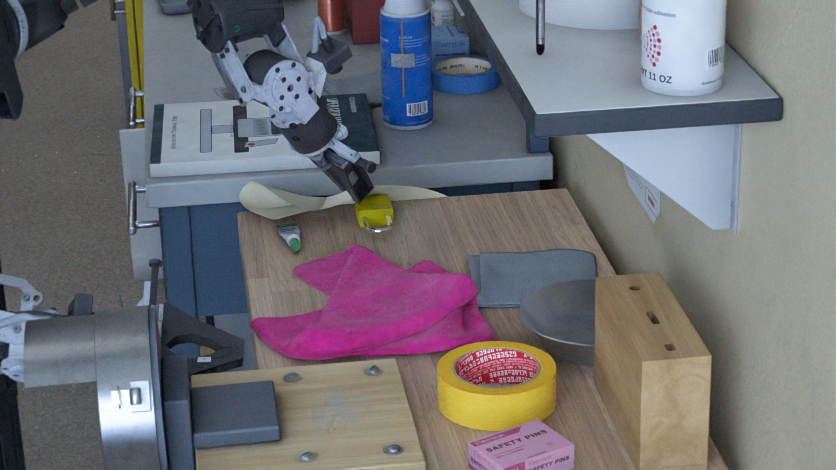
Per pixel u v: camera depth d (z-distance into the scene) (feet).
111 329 5.260
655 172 5.294
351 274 6.486
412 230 6.952
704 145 5.283
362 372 5.768
